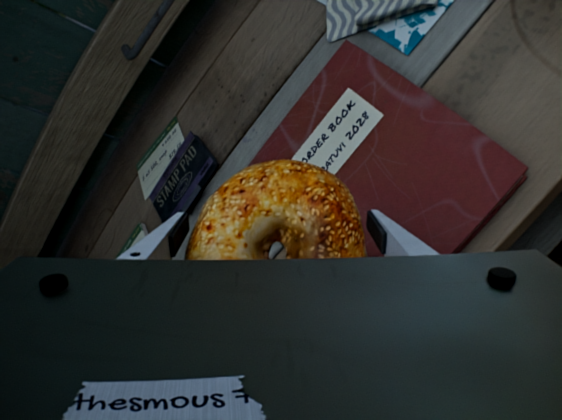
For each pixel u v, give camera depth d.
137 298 0.074
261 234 0.189
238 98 0.519
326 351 0.060
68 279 0.080
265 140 0.471
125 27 0.534
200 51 0.602
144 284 0.080
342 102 0.395
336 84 0.404
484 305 0.071
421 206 0.323
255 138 0.482
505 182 0.286
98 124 0.610
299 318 0.069
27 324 0.063
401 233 0.164
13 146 0.572
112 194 0.670
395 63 0.387
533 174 0.288
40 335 0.061
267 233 0.191
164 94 0.637
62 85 0.558
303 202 0.190
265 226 0.189
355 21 0.403
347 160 0.377
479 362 0.056
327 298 0.076
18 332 0.061
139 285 0.079
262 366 0.057
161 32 0.567
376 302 0.074
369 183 0.357
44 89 0.546
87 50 0.530
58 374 0.052
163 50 0.611
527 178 0.291
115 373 0.053
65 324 0.064
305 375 0.055
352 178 0.369
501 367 0.054
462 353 0.058
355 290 0.079
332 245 0.181
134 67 0.581
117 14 0.515
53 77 0.542
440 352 0.059
